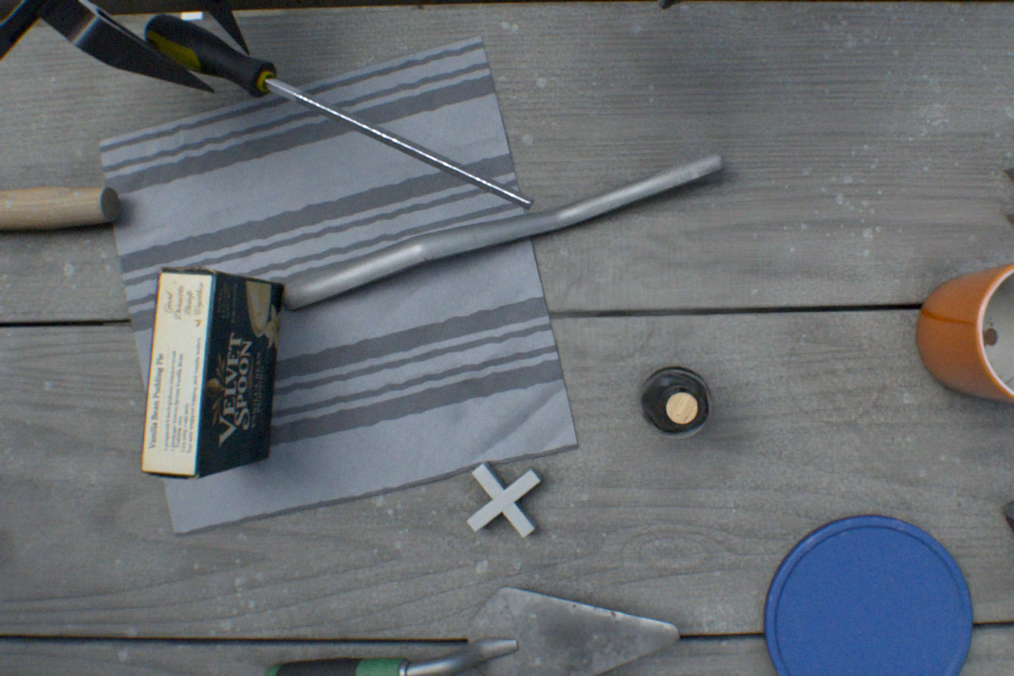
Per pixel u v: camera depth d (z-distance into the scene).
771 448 0.516
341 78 0.532
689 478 0.515
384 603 0.509
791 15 0.536
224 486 0.513
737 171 0.528
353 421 0.516
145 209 0.526
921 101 0.532
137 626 0.508
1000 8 0.536
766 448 0.516
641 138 0.530
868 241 0.525
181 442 0.426
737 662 0.506
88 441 0.517
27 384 0.519
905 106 0.531
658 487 0.514
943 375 0.493
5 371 0.520
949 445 0.516
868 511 0.513
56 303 0.523
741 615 0.508
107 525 0.513
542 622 0.489
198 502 0.513
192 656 0.507
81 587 0.510
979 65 0.533
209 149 0.529
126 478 0.515
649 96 0.532
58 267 0.525
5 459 0.516
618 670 0.506
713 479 0.515
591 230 0.526
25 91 0.533
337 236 0.524
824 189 0.528
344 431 0.515
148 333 0.520
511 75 0.533
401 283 0.522
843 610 0.502
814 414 0.517
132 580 0.510
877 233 0.526
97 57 0.418
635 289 0.523
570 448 0.515
